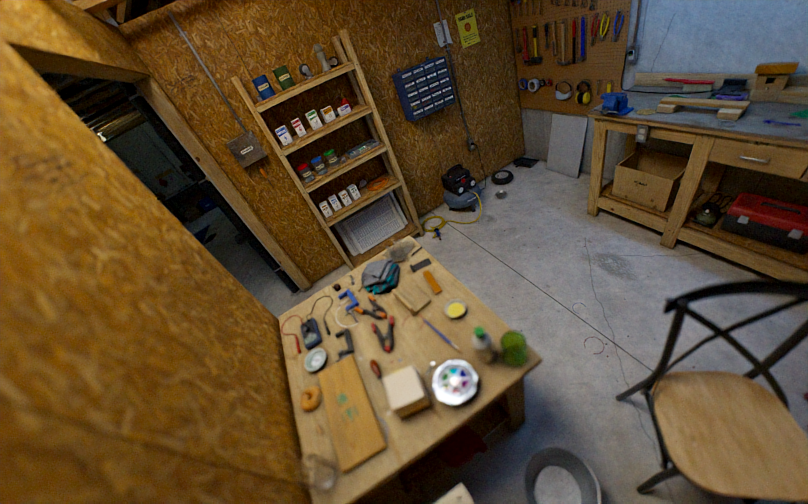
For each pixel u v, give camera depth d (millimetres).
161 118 1552
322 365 1026
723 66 1374
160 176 5781
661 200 1703
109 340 456
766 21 1143
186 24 1432
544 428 1271
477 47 2379
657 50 1606
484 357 806
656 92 1629
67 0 989
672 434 779
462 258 2359
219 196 1997
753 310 1291
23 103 522
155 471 399
